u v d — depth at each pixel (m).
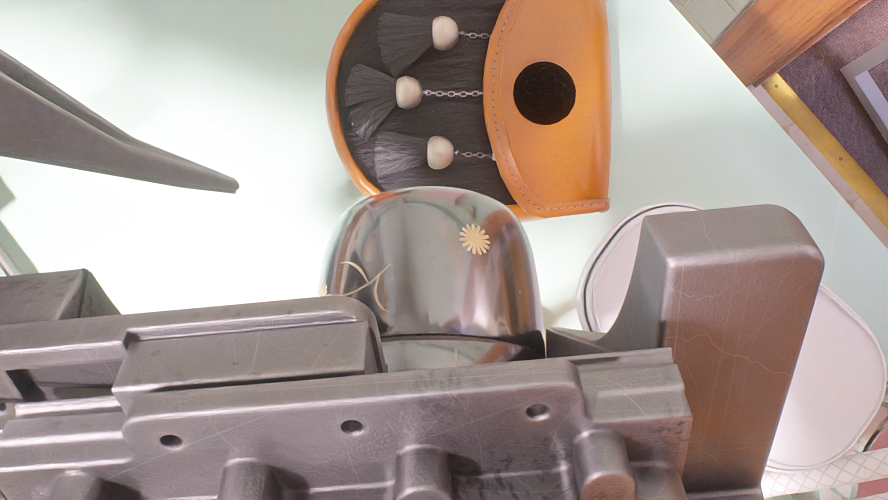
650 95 0.480
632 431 0.083
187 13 0.507
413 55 0.450
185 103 0.504
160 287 0.499
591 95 0.450
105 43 0.511
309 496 0.088
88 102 0.510
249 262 0.495
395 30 0.453
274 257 0.494
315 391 0.080
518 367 0.080
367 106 0.451
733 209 0.099
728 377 0.105
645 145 0.479
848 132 1.170
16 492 0.088
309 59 0.499
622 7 0.484
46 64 0.513
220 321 0.090
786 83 1.181
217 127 0.501
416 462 0.082
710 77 0.478
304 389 0.081
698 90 0.478
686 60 0.479
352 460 0.085
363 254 0.199
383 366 0.097
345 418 0.080
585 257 0.478
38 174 0.510
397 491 0.081
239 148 0.499
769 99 1.181
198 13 0.507
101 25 0.512
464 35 0.452
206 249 0.498
